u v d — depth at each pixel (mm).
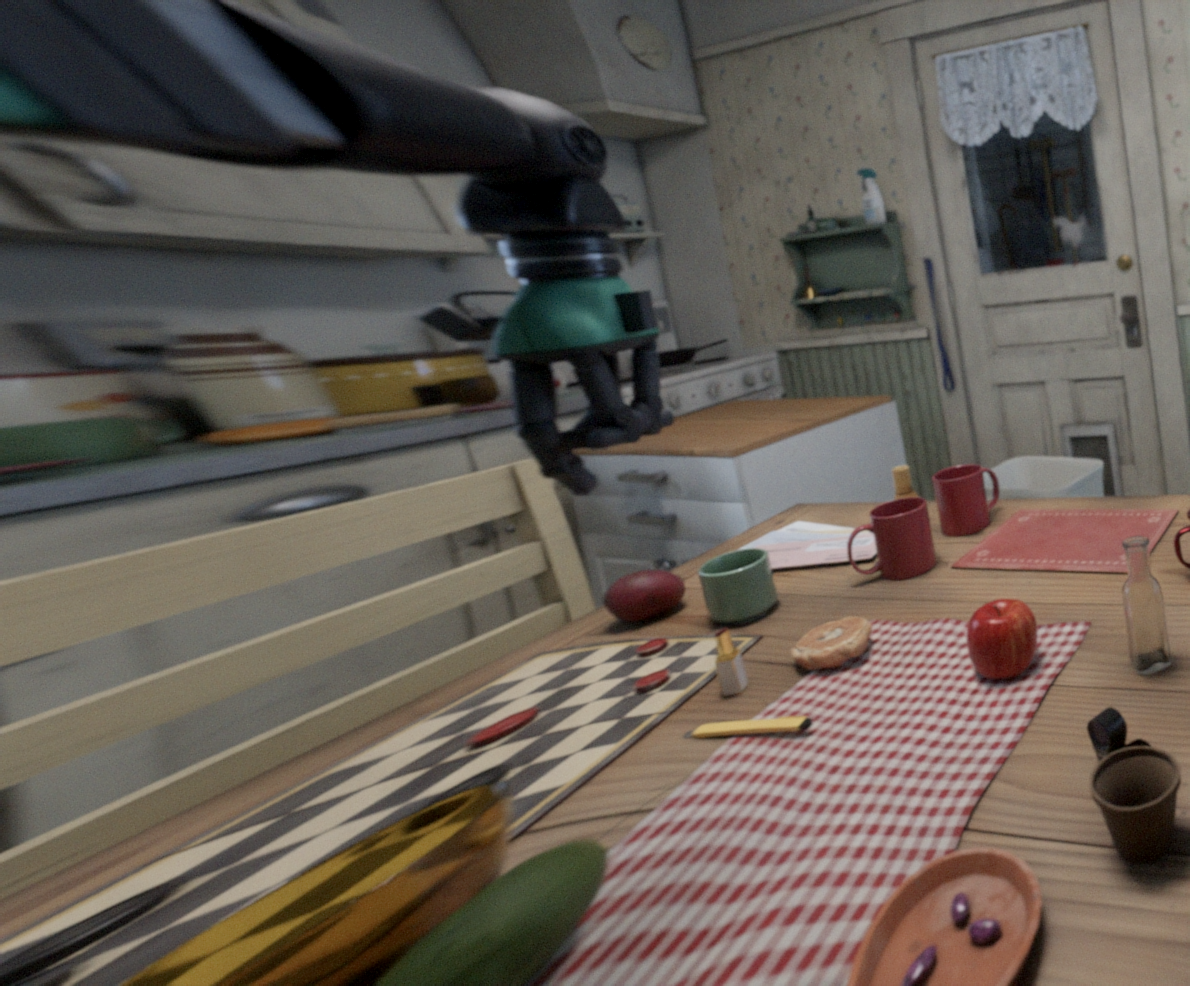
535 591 2220
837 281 3063
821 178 3008
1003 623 745
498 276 2707
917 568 1035
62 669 1835
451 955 501
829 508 1388
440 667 1094
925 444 3106
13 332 2242
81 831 973
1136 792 543
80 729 970
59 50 376
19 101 369
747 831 572
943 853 526
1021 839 535
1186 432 2802
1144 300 2748
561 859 528
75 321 2241
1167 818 501
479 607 2131
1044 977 434
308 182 2222
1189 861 500
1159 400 2805
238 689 1013
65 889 801
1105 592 924
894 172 2922
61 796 1861
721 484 1869
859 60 2873
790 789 607
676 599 983
